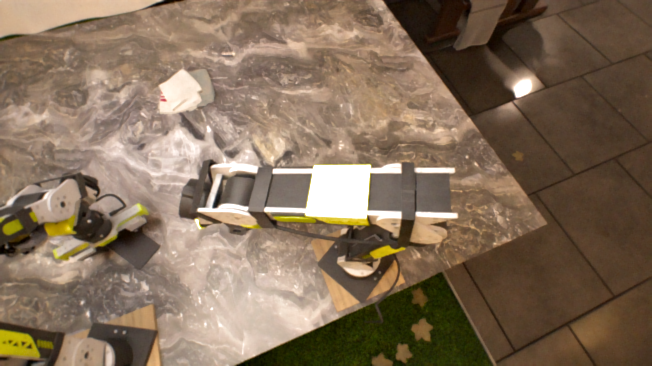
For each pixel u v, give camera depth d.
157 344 0.657
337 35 1.118
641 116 1.947
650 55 2.200
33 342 0.441
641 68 2.140
